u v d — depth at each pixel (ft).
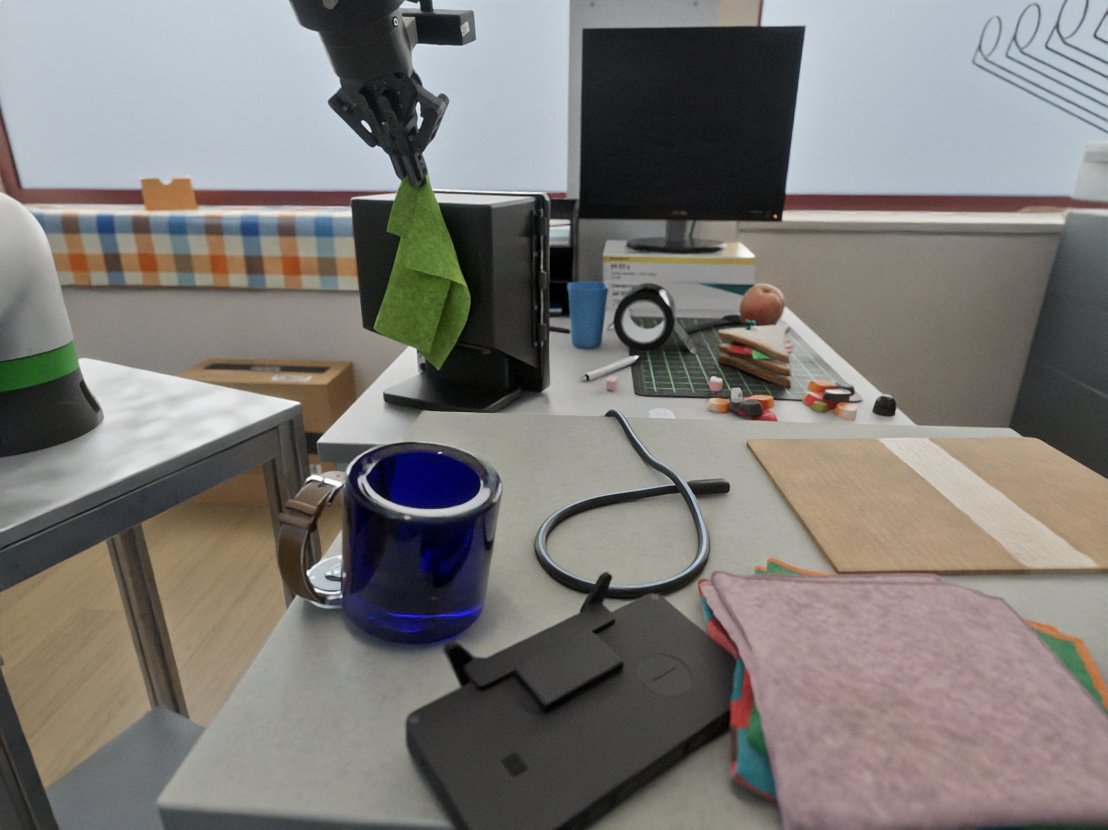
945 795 0.899
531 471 1.955
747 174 4.465
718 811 0.961
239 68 7.559
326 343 7.735
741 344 3.343
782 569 1.417
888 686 1.077
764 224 6.875
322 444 2.550
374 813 0.957
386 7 1.842
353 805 0.968
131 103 7.777
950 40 6.967
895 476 1.900
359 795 0.983
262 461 2.645
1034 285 6.944
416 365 3.430
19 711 4.753
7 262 2.142
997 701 1.048
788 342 3.502
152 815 3.117
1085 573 1.494
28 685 4.981
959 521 1.674
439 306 2.528
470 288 2.524
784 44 4.176
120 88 7.727
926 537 1.606
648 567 1.514
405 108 2.118
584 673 1.092
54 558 2.000
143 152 7.966
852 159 7.437
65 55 7.643
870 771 0.938
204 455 2.397
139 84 7.696
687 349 3.676
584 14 4.872
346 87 2.139
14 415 2.285
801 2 6.942
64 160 8.066
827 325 7.245
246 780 1.006
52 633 5.508
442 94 2.109
